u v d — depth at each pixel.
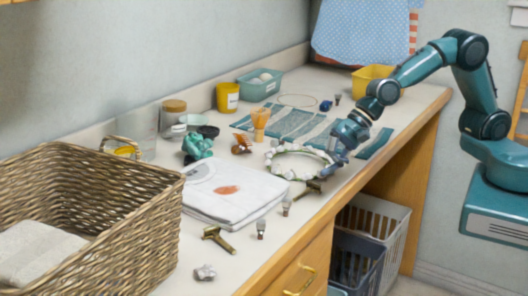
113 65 1.637
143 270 1.185
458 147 2.512
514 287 2.591
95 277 0.953
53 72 1.466
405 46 2.309
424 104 2.234
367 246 2.393
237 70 2.178
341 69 2.626
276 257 1.254
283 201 1.391
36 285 0.823
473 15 2.326
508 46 2.302
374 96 1.411
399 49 2.321
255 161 1.693
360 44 2.382
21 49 1.375
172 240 1.153
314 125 1.967
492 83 1.548
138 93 1.754
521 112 2.352
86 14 1.514
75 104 1.551
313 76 2.507
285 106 2.121
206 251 1.264
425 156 2.573
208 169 1.557
